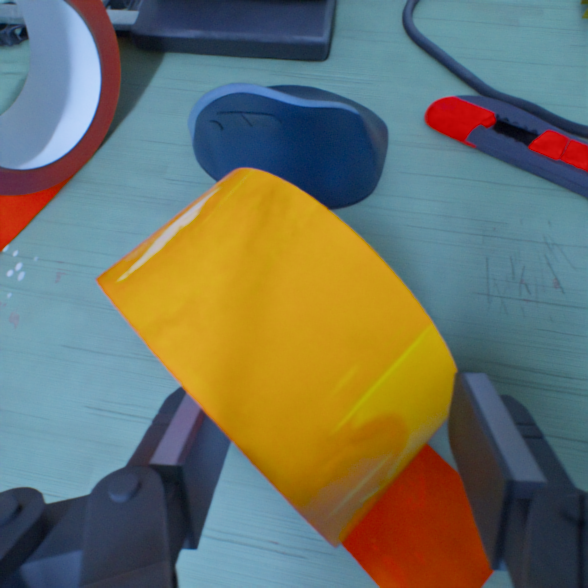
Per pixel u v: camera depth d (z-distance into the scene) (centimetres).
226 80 26.8
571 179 21.9
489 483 8.6
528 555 6.4
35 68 24.5
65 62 23.4
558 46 26.6
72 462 18.4
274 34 25.9
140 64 27.7
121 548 6.7
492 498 8.4
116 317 20.9
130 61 27.9
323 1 26.9
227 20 26.6
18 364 20.2
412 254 21.5
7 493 7.8
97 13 21.0
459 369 19.2
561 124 23.7
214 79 26.9
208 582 16.4
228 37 26.3
